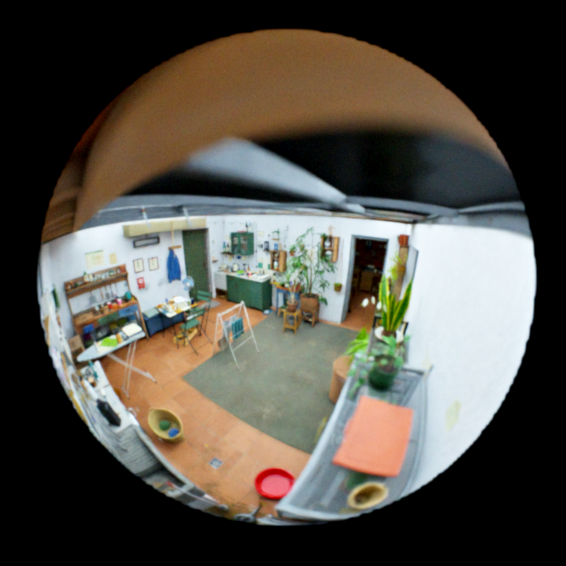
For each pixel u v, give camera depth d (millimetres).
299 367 3034
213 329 4006
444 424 397
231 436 1776
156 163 158
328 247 3899
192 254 4848
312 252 4292
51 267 1531
